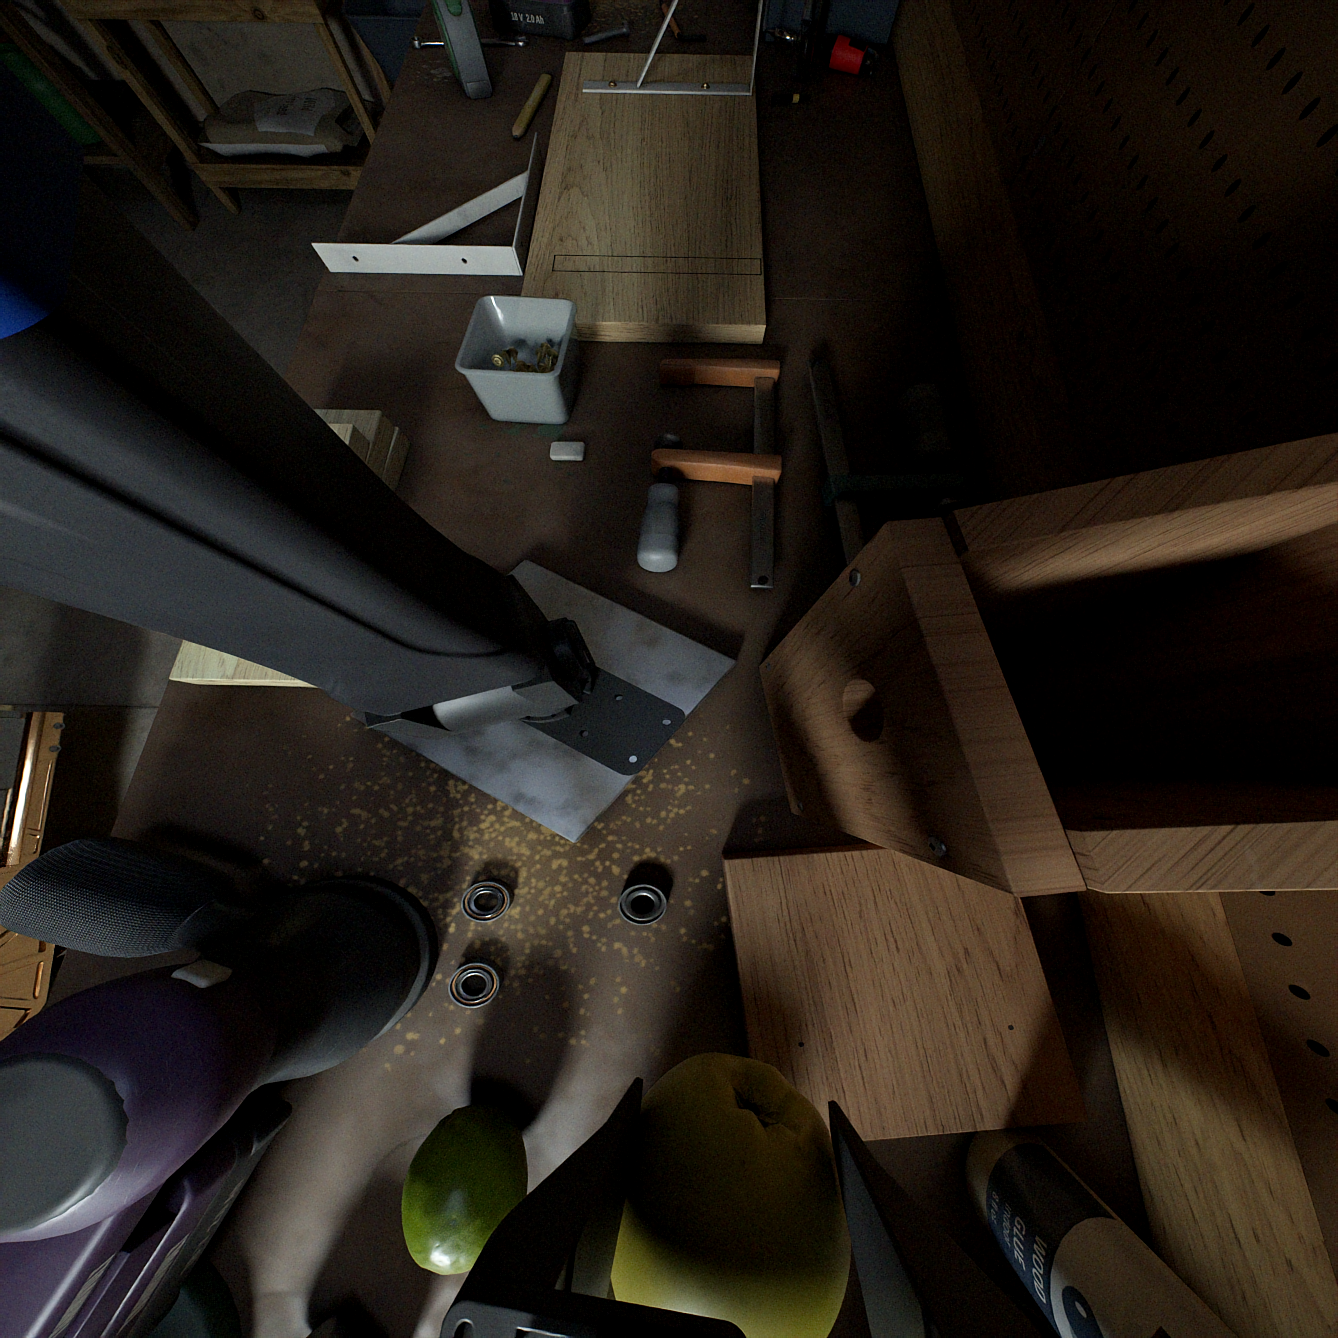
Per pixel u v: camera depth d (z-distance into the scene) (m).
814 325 0.425
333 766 0.301
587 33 0.578
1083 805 0.135
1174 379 0.228
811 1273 0.118
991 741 0.113
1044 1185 0.207
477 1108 0.230
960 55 0.425
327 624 0.086
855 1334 0.221
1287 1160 0.181
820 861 0.268
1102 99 0.273
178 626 0.077
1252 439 0.196
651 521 0.325
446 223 0.444
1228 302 0.207
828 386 0.383
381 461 0.346
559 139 0.479
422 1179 0.201
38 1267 0.148
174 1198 0.181
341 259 0.431
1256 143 0.198
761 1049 0.240
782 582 0.344
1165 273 0.234
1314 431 0.177
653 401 0.397
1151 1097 0.232
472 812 0.293
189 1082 0.150
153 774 0.299
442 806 0.294
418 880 0.280
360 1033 0.223
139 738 1.195
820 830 0.291
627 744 0.284
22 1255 0.149
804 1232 0.122
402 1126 0.244
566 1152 0.241
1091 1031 0.259
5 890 0.218
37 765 0.911
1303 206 0.182
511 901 0.274
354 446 0.317
